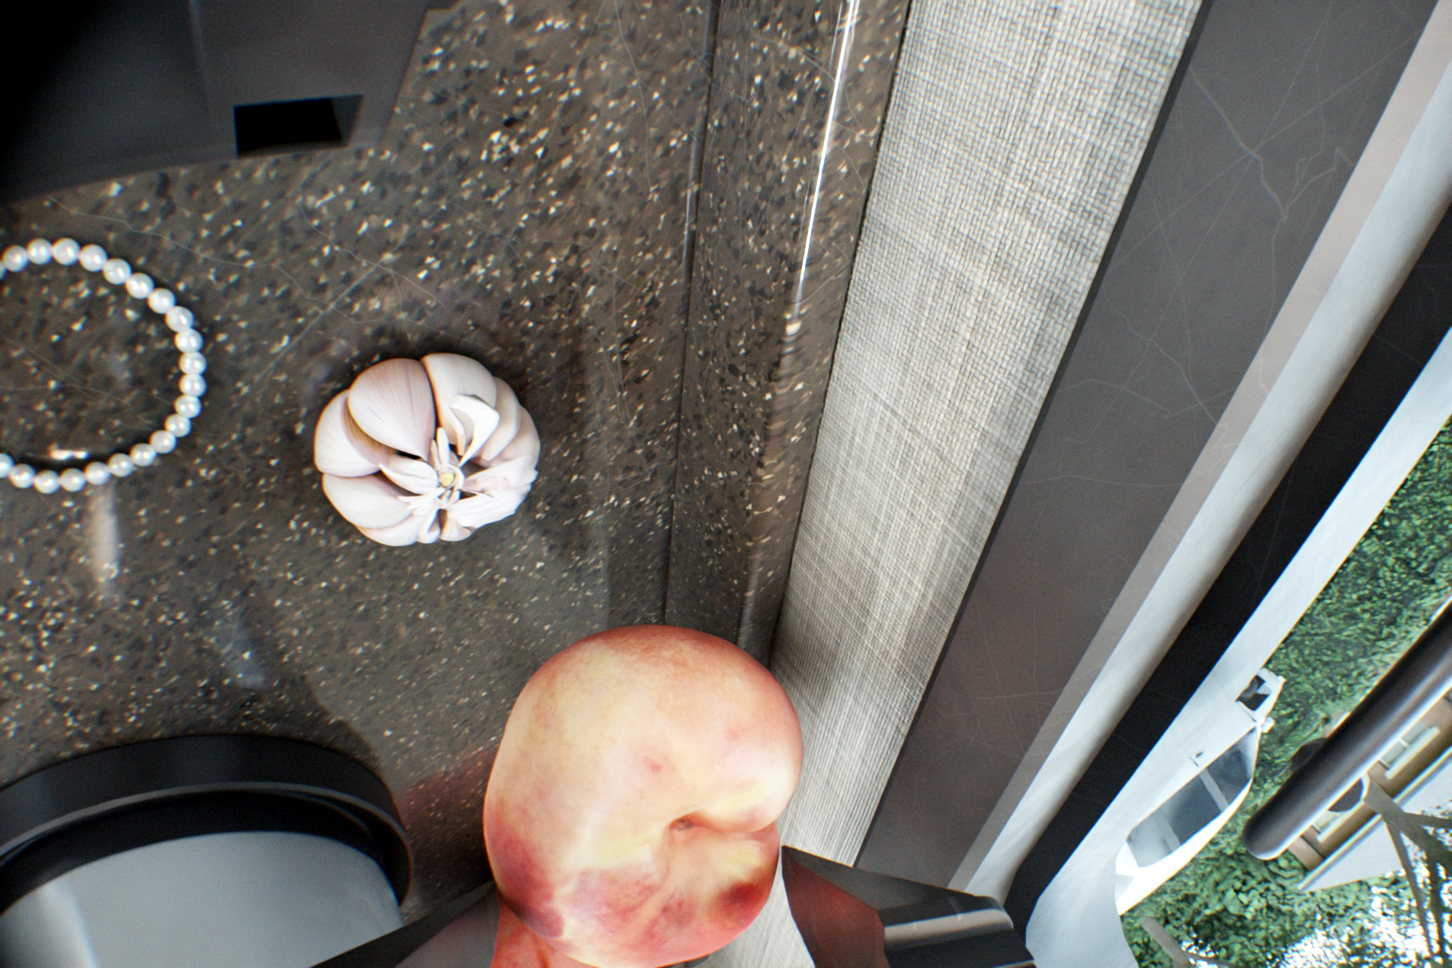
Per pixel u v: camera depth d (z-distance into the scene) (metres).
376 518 0.218
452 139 0.195
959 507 0.223
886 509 0.249
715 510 0.294
